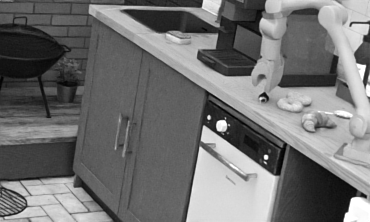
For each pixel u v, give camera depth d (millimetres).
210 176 3449
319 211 3225
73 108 4947
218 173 3402
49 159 4550
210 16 4404
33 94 5065
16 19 5002
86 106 4356
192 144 3543
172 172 3694
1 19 4961
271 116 3114
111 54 4138
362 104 2817
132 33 3903
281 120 3090
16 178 4518
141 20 4327
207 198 3470
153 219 3836
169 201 3719
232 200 3326
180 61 3586
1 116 4674
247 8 3409
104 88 4206
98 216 4291
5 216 4149
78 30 5203
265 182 3151
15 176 4493
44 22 5087
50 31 5123
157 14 4357
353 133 2795
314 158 2883
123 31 3974
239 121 3280
